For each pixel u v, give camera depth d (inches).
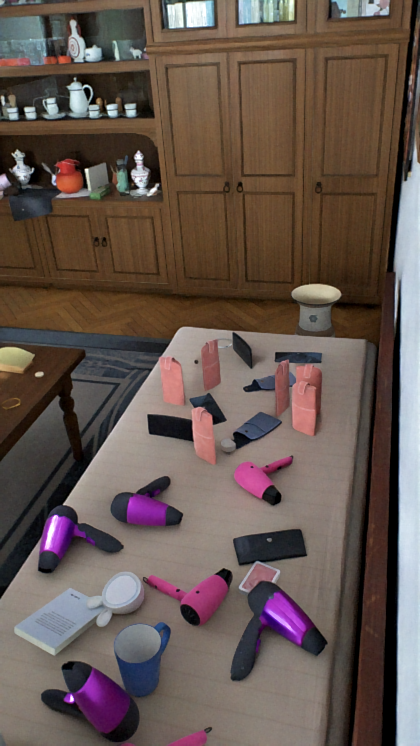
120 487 65.77
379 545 43.58
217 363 80.55
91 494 65.07
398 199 149.58
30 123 147.67
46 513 91.34
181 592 51.62
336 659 47.45
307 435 71.54
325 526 59.01
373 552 43.07
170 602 52.69
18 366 90.42
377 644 36.97
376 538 44.16
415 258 54.88
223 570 52.90
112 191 154.96
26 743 43.21
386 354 66.48
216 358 80.19
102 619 50.46
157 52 125.93
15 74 142.34
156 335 139.43
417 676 26.01
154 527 60.43
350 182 129.84
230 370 85.35
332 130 125.39
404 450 46.89
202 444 67.49
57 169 163.11
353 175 128.81
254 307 148.91
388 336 69.92
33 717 44.78
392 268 148.42
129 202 146.25
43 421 112.16
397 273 104.56
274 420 74.04
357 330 135.39
